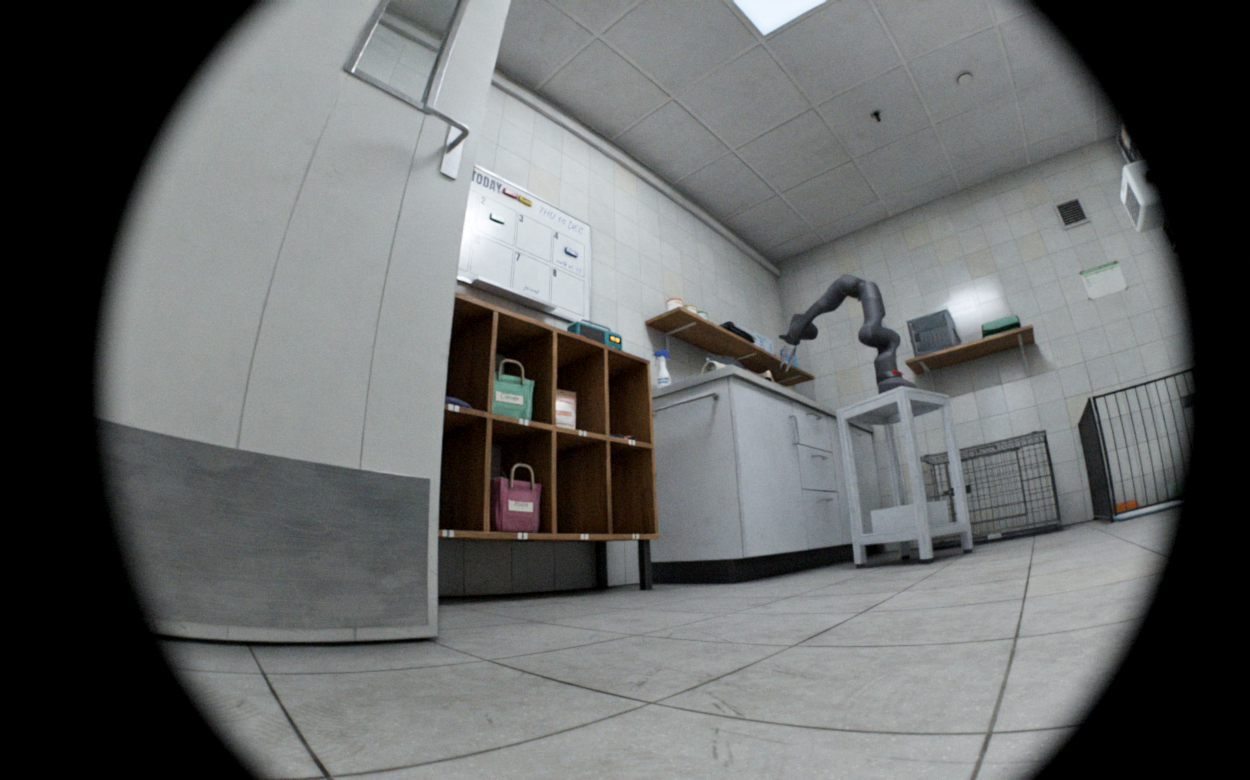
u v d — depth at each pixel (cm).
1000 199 310.9
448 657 63.8
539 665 61.5
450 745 31.6
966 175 316.7
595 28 216.9
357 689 43.2
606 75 246.7
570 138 267.3
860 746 28.3
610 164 289.7
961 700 32.5
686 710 41.4
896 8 196.6
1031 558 123.1
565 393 195.2
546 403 173.4
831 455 279.9
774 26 215.2
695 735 34.8
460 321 167.9
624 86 254.9
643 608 126.2
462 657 64.5
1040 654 37.9
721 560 198.6
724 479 206.2
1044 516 259.1
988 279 311.7
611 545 218.2
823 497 258.3
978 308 314.3
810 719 35.5
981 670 38.6
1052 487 252.7
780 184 339.0
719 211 369.0
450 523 154.6
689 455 221.1
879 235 377.2
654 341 278.0
